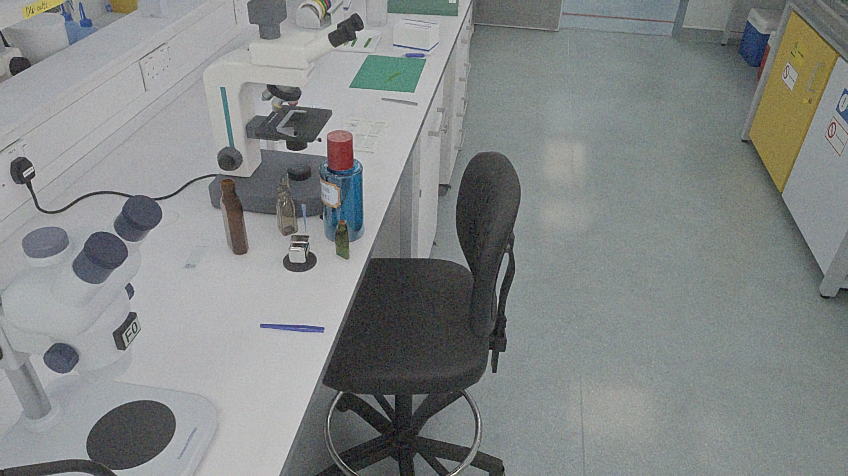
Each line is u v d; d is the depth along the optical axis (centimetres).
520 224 305.7
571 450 202.9
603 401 219.4
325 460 197.4
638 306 260.0
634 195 330.3
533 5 535.0
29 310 69.2
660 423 212.6
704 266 283.0
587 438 206.8
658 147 375.0
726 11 518.5
